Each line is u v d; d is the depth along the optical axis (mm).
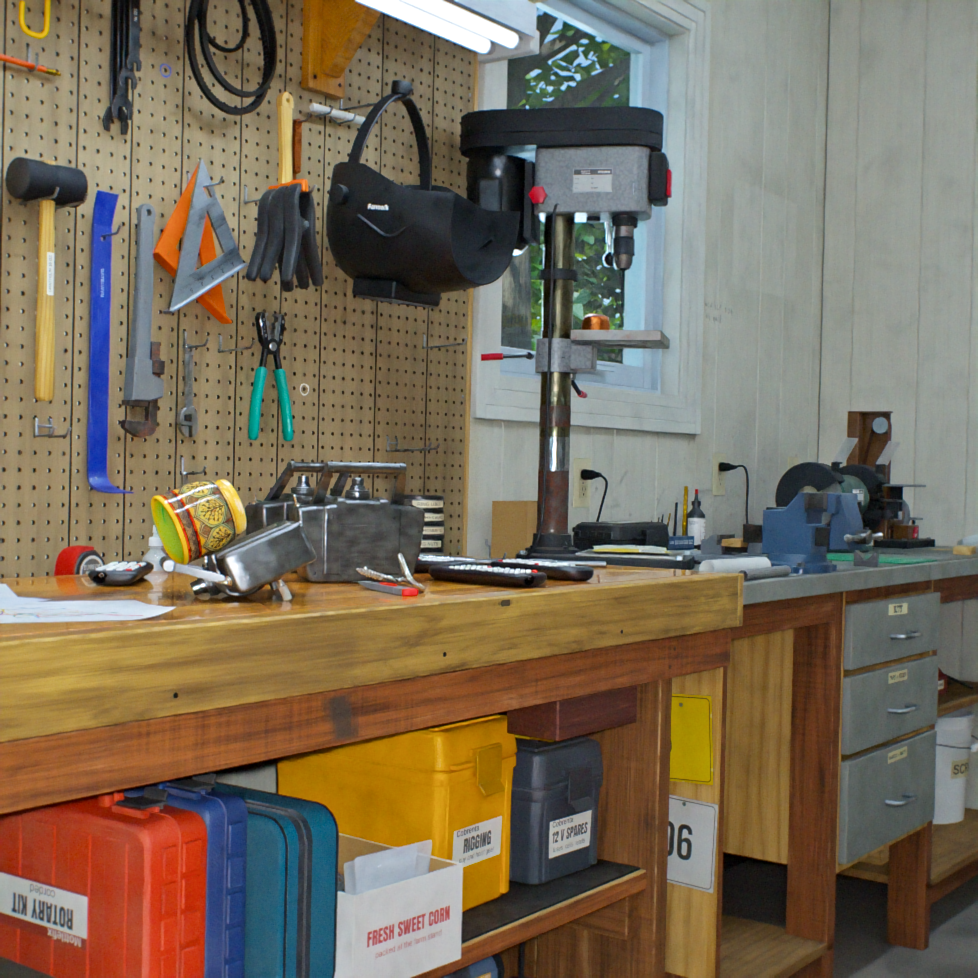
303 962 1623
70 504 2150
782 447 4200
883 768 3036
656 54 3713
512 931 1954
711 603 2319
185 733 1442
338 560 1994
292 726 1565
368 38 2659
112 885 1505
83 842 1532
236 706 1499
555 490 2769
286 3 2488
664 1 3556
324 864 1650
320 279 2381
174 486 2313
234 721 1496
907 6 4244
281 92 2482
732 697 3031
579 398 3292
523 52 2516
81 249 2160
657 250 3709
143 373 2206
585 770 2173
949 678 3877
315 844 1636
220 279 2307
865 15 4320
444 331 2864
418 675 1720
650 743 2244
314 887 1637
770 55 4069
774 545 2817
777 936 2898
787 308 4203
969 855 3572
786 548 2802
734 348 3937
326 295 2586
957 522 4149
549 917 2026
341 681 1610
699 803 2459
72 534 2154
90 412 2156
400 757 1958
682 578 2257
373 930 1689
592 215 2759
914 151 4229
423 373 2815
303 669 1560
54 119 2109
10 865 1604
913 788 3185
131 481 2241
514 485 3116
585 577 2130
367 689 1664
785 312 4193
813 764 2883
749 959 2755
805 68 4260
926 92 4209
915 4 4229
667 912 2498
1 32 2034
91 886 1528
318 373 2575
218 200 2312
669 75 3707
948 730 3872
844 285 4355
